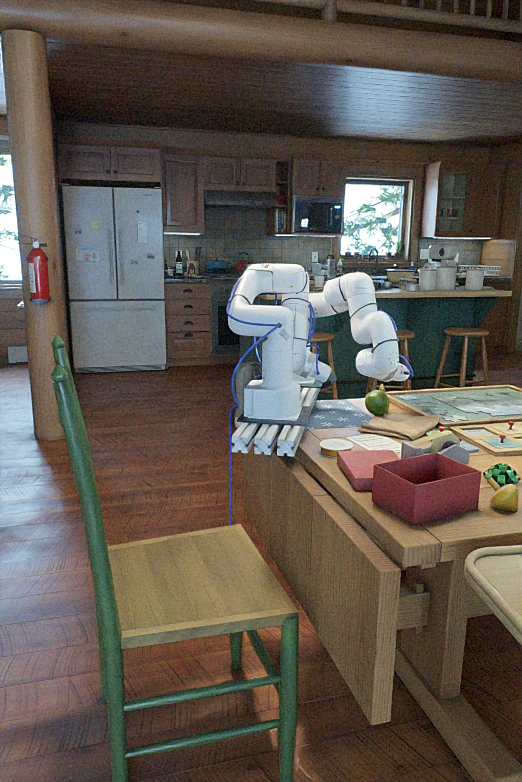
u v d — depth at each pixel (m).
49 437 3.933
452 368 5.150
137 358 6.039
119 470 3.426
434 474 1.239
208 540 1.643
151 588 1.410
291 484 1.437
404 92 4.811
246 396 1.567
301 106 5.326
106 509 2.918
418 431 1.571
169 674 1.800
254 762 1.496
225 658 1.872
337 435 1.583
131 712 1.651
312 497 1.300
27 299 3.733
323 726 1.610
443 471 1.215
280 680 1.360
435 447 1.364
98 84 4.667
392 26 6.714
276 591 1.402
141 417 4.487
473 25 4.159
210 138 6.472
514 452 1.445
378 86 4.641
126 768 1.309
